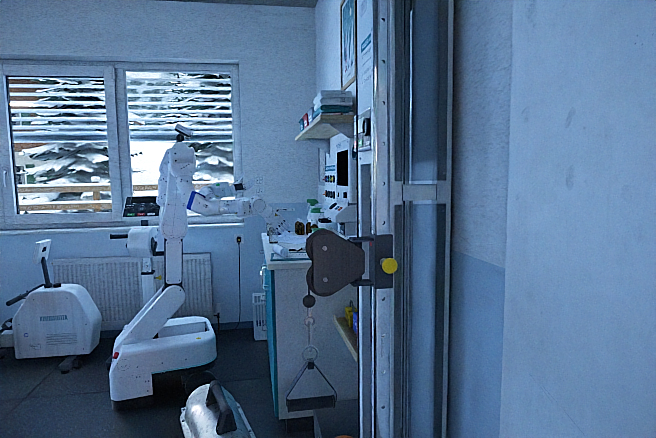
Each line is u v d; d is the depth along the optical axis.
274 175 3.699
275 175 3.700
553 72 0.732
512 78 0.847
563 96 0.710
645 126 0.563
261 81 3.599
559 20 0.712
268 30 3.566
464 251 1.194
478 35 1.082
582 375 0.688
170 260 2.577
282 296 2.136
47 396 2.617
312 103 3.690
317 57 3.578
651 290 0.562
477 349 1.139
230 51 3.533
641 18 0.561
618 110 0.604
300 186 3.747
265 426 2.279
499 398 1.041
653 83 0.549
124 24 3.376
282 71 3.620
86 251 3.504
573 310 0.704
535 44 0.775
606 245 0.633
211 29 3.490
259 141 3.648
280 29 3.581
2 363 3.097
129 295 3.502
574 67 0.683
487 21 1.038
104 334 3.590
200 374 2.521
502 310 1.018
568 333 0.717
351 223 2.262
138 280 3.506
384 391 1.148
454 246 1.253
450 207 1.209
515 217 0.854
